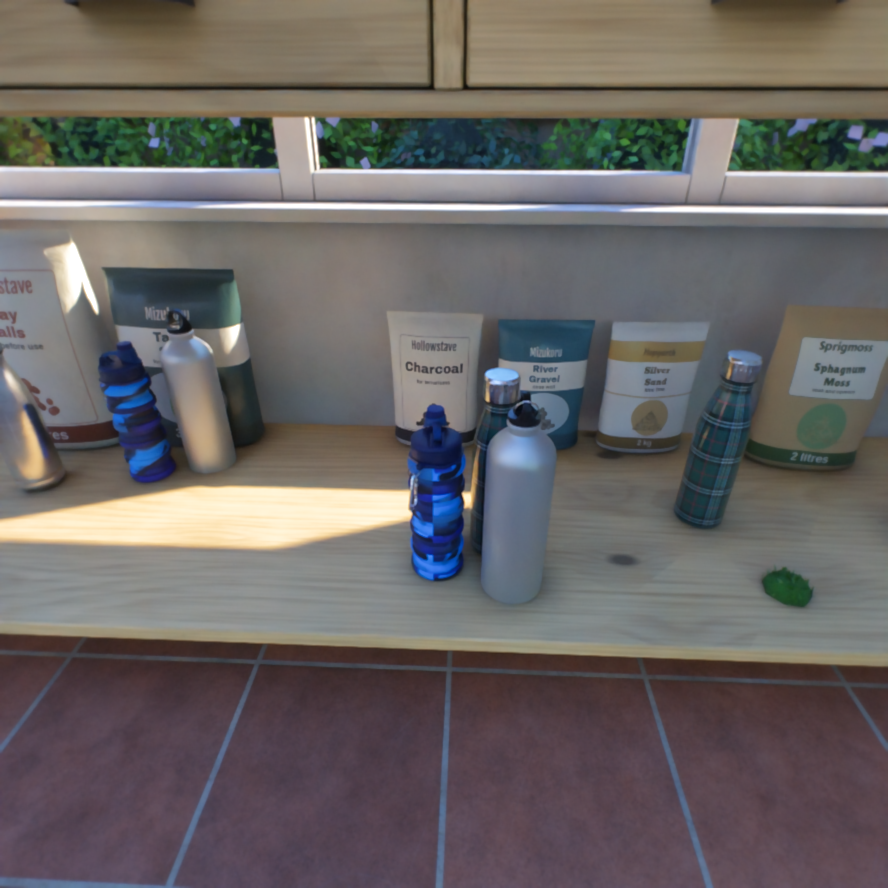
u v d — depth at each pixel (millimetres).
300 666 860
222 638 675
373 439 1070
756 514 868
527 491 615
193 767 725
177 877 620
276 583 736
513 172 1004
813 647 649
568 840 653
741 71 365
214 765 728
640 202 1007
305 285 1061
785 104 373
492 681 838
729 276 1019
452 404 990
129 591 723
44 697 813
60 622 678
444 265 1031
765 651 646
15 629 683
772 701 810
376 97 382
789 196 992
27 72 383
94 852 641
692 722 781
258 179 1015
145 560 774
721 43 358
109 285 927
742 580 743
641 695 818
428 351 952
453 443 649
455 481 673
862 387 899
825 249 988
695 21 353
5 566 763
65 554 784
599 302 1053
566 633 666
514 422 601
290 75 377
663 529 836
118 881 616
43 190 1041
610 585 735
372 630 669
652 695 818
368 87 388
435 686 830
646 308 1055
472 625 676
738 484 940
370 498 902
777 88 385
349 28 363
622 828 664
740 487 932
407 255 1024
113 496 905
